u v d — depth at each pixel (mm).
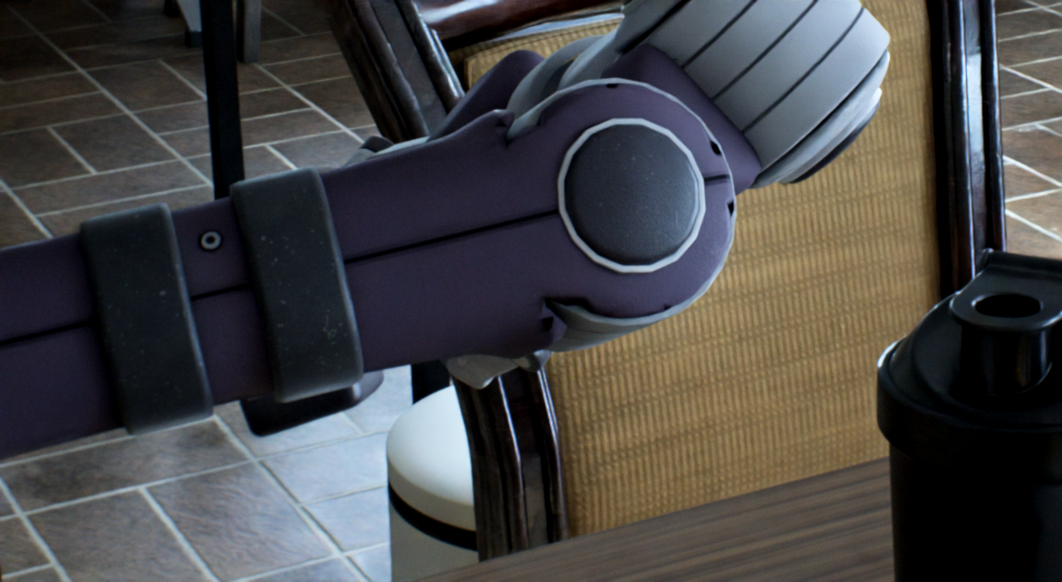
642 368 1553
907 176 1646
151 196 3858
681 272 462
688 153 465
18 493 2931
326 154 4025
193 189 3884
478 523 1539
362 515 2865
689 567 1120
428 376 2839
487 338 461
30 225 3750
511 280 454
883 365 909
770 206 1594
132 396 443
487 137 461
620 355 1545
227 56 3331
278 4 4843
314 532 2829
